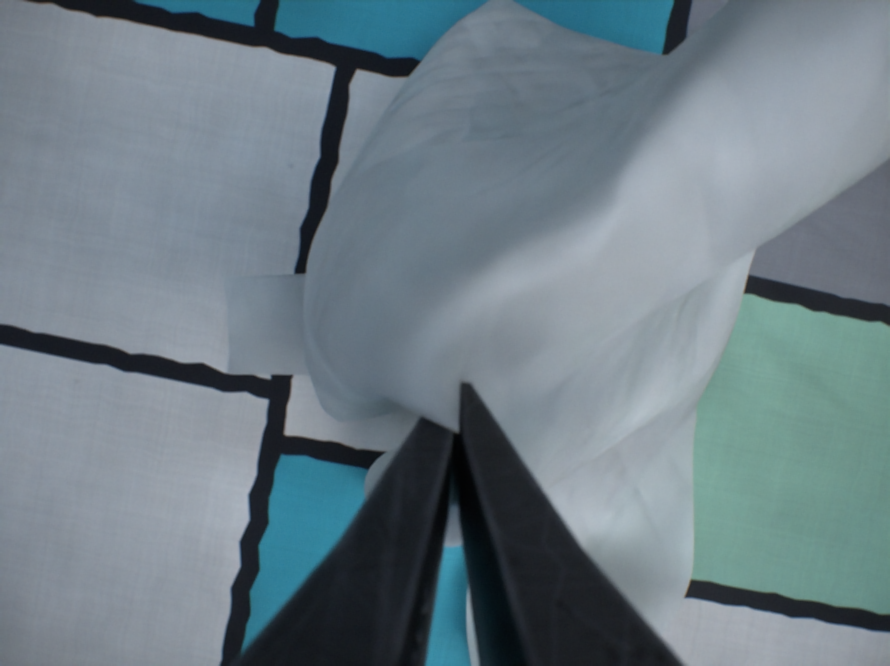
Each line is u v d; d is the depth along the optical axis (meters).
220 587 0.263
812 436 0.268
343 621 0.058
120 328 0.258
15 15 0.252
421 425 0.087
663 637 0.269
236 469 0.261
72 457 0.259
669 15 0.260
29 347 0.257
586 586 0.062
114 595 0.261
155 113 0.255
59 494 0.259
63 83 0.254
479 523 0.076
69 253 0.256
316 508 0.263
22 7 0.252
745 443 0.267
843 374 0.267
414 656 0.068
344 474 0.262
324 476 0.262
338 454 0.262
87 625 0.261
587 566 0.065
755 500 0.268
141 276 0.257
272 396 0.261
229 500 0.261
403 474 0.078
